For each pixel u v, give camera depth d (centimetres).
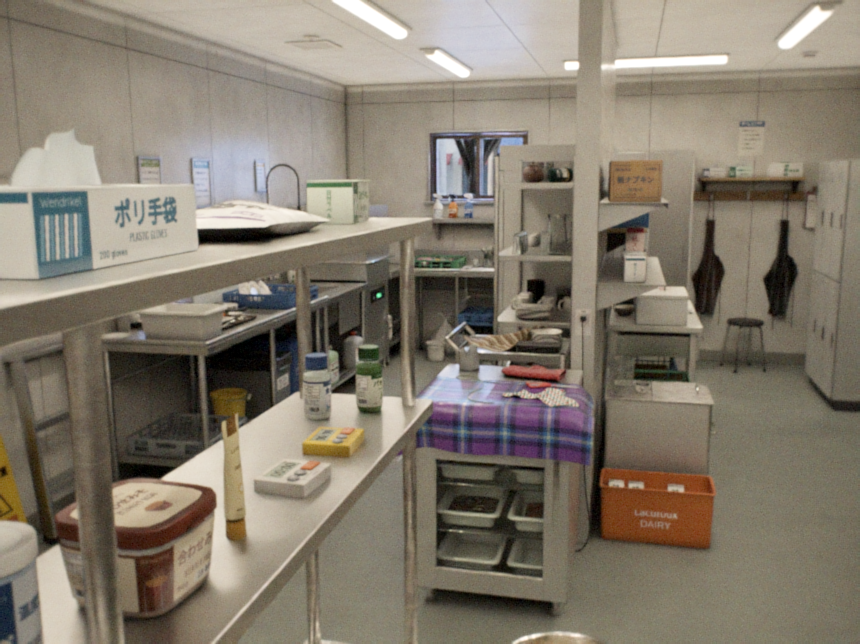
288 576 84.4
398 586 344.5
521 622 315.8
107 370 437.8
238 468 88.5
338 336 686.1
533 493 345.4
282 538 89.4
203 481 106.6
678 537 378.7
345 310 619.8
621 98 745.1
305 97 709.1
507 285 544.9
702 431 395.9
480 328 812.4
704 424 395.1
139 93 471.7
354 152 813.0
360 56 616.4
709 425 394.9
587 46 347.7
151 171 484.8
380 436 124.7
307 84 712.4
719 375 706.7
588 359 369.9
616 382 433.1
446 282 812.8
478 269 753.5
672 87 733.2
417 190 804.3
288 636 307.3
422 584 323.4
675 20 484.5
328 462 113.4
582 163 356.2
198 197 538.4
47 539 385.3
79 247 59.4
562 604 328.9
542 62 655.6
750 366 739.4
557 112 760.4
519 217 529.3
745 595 334.9
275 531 91.2
